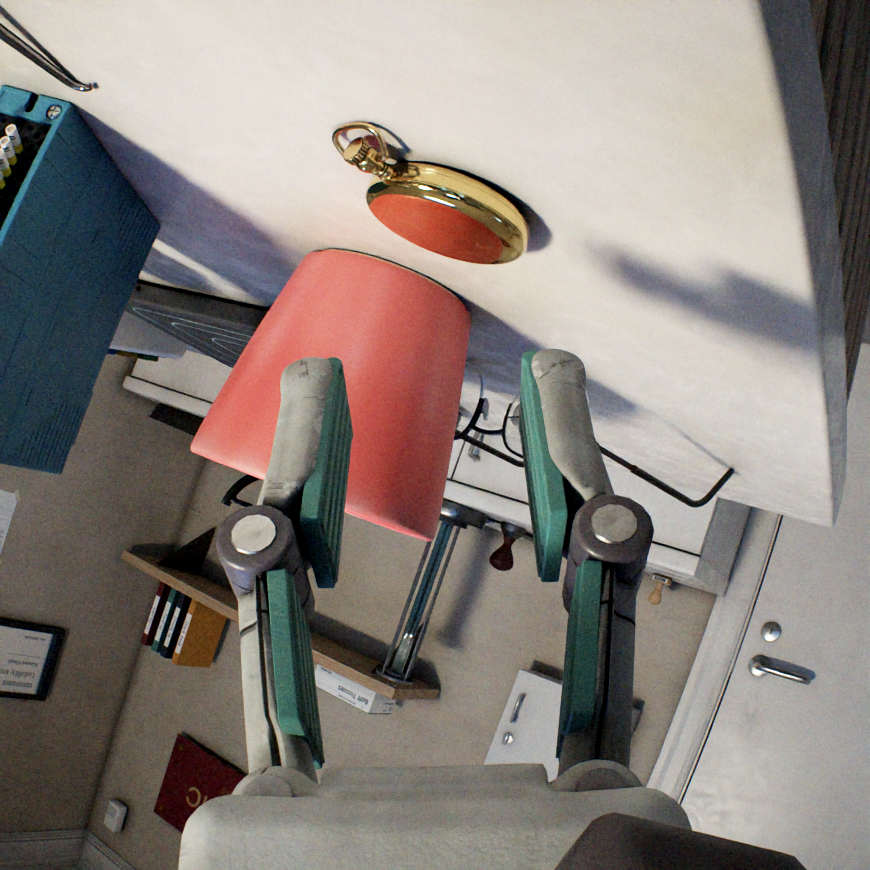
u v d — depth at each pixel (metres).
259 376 0.322
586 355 0.365
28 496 2.201
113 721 2.636
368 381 0.316
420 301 0.331
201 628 2.412
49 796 2.426
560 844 0.100
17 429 0.319
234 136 0.256
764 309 0.242
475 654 2.181
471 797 0.109
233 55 0.201
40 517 2.251
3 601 2.181
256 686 0.138
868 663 1.733
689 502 0.448
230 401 0.325
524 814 0.104
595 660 0.134
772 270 0.215
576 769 0.120
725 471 0.497
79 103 0.265
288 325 0.328
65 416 0.365
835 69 0.255
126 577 2.583
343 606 2.396
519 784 0.111
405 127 0.213
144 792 2.524
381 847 0.100
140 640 2.686
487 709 2.121
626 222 0.222
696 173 0.182
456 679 2.183
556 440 0.165
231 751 2.422
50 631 2.323
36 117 0.264
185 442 2.690
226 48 0.198
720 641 1.900
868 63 0.346
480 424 0.659
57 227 0.294
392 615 2.320
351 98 0.206
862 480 1.862
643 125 0.172
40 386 0.328
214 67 0.211
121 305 0.388
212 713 2.491
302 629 0.150
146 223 0.381
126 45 0.211
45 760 2.396
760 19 0.124
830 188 0.215
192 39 0.198
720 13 0.126
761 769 1.771
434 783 0.112
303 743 0.133
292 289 0.340
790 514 0.557
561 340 0.356
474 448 1.840
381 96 0.200
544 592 2.149
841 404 0.371
